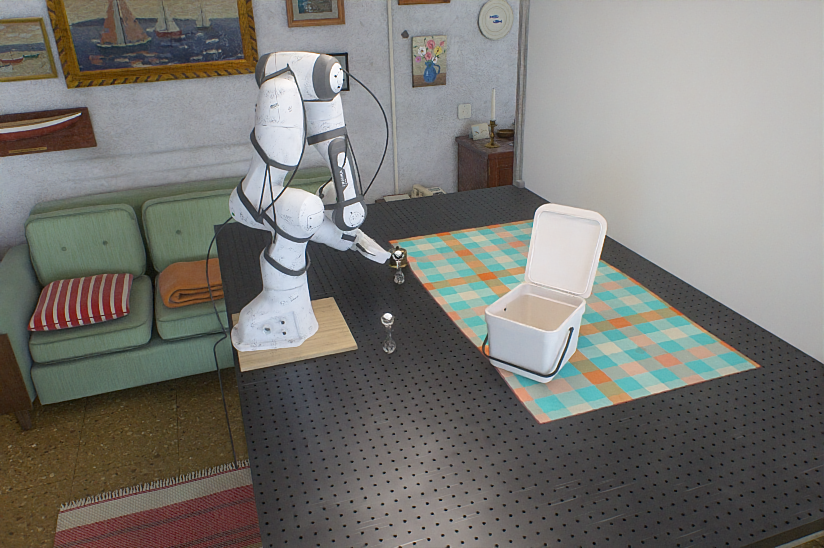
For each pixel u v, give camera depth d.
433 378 1.469
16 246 3.131
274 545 1.047
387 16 3.401
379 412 1.361
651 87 1.876
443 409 1.363
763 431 1.262
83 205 3.088
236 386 3.019
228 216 3.142
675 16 1.735
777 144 1.490
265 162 1.446
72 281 2.839
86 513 2.304
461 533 1.058
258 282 1.966
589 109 2.194
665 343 1.570
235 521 2.254
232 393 2.969
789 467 1.168
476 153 3.570
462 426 1.310
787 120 1.454
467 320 1.707
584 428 1.291
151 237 3.067
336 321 1.703
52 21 2.865
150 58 3.097
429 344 1.604
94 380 2.756
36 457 2.599
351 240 1.857
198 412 2.845
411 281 1.938
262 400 1.413
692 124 1.742
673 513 1.080
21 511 2.329
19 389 2.631
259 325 1.580
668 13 1.758
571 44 2.232
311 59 1.474
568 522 1.071
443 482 1.166
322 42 3.344
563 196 2.453
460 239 2.228
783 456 1.198
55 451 2.630
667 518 1.071
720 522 1.058
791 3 1.393
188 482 2.434
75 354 2.693
